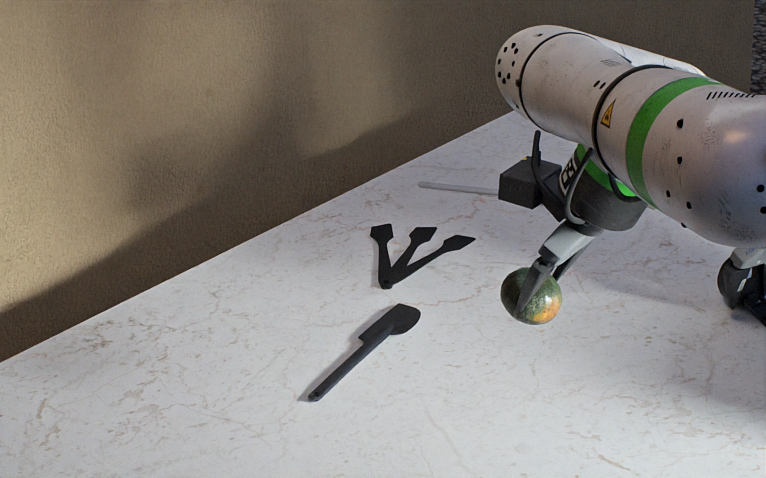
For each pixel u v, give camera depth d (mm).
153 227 2943
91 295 2885
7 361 2444
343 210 2804
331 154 3218
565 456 2209
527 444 2234
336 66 3157
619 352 2415
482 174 2899
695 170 1447
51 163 2739
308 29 3075
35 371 2419
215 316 2533
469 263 2643
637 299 2536
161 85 2861
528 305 2077
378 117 3284
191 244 3022
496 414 2295
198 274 2641
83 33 2707
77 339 2490
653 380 2351
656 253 2651
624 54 1873
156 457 2235
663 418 2273
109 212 2860
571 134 1754
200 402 2341
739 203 1431
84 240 2838
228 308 2552
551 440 2240
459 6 3361
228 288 2602
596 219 1970
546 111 1777
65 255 2817
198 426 2293
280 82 3064
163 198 2940
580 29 3677
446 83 3402
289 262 2664
